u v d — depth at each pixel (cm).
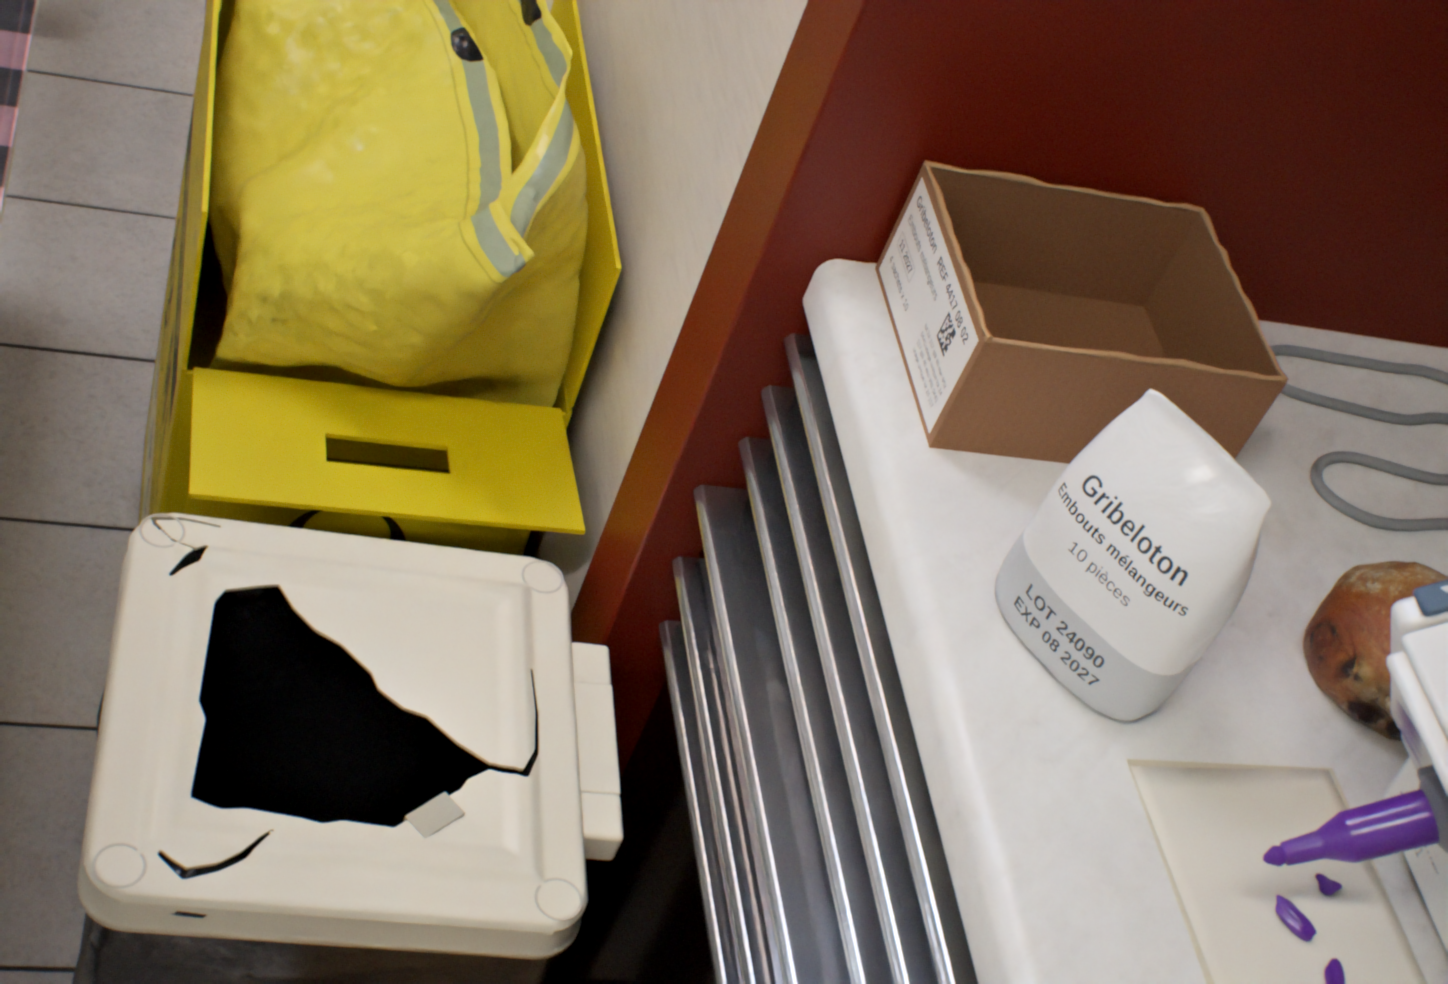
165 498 152.6
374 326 136.3
